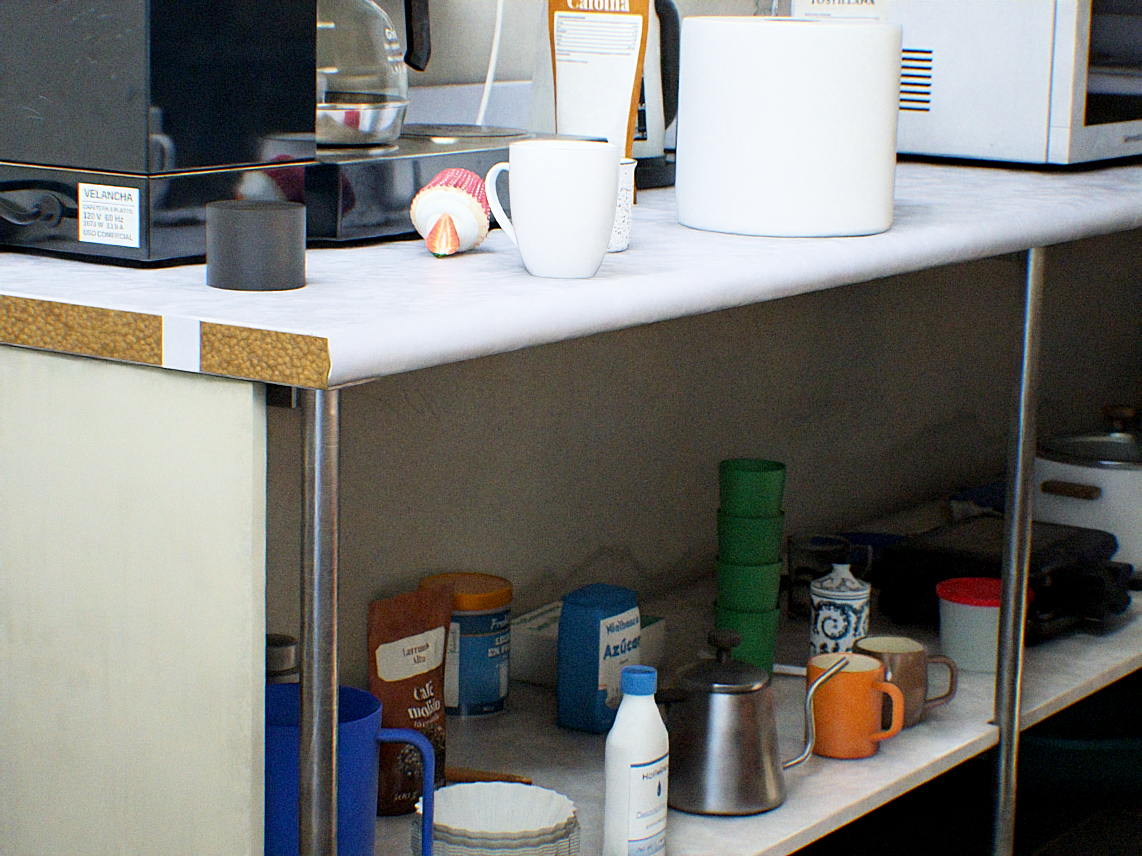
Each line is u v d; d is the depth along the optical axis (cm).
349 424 298.7
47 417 204.6
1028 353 294.1
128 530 201.5
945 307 417.7
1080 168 337.0
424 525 312.6
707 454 363.6
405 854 255.4
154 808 204.0
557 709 297.0
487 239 246.1
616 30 277.2
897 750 291.8
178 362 195.6
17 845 212.8
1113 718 401.1
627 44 276.7
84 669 206.1
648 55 297.0
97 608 204.4
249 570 195.4
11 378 206.1
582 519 340.1
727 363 365.0
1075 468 364.3
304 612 197.3
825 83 250.9
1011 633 299.8
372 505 304.0
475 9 308.6
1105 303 469.1
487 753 287.0
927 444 418.3
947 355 420.3
